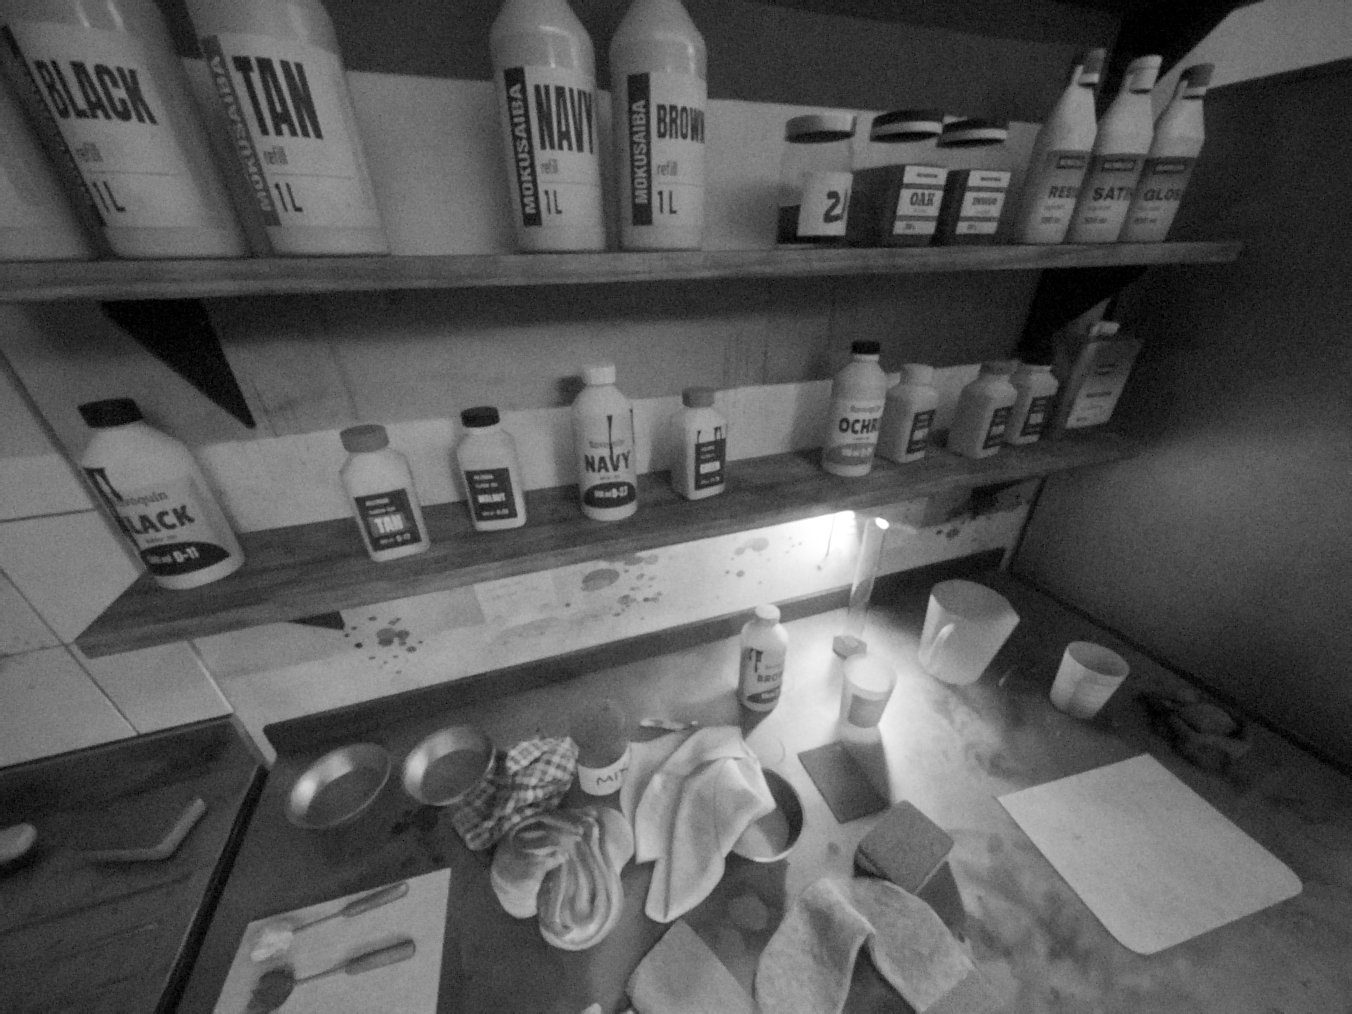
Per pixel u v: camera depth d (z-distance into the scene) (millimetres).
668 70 394
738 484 655
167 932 517
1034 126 648
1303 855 566
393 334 522
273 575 485
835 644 866
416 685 738
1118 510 869
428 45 432
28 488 476
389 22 418
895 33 545
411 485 488
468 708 765
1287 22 699
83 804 636
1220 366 715
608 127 500
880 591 977
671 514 585
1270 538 697
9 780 591
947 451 751
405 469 478
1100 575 915
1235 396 705
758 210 584
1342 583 643
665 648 854
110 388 468
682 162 427
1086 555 932
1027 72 612
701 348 640
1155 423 798
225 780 665
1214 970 478
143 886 556
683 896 526
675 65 394
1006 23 578
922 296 712
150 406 484
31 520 488
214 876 569
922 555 989
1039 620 925
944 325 748
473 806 623
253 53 319
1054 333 829
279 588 466
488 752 679
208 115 409
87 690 580
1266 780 646
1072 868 556
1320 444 639
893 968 477
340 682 694
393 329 520
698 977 475
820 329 683
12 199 323
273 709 679
